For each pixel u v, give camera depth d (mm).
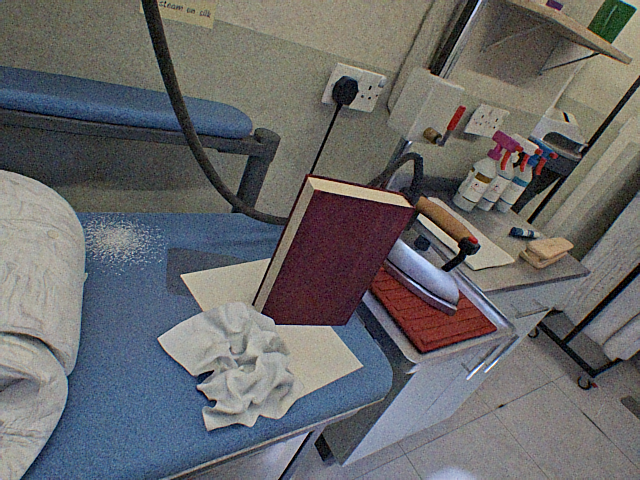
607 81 3152
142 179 859
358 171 1162
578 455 1950
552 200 3486
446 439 1742
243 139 780
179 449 421
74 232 494
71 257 466
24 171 739
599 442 2074
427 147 1242
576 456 1940
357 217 519
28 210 455
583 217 2269
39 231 446
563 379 2386
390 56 966
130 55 704
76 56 668
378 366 612
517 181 1376
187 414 451
